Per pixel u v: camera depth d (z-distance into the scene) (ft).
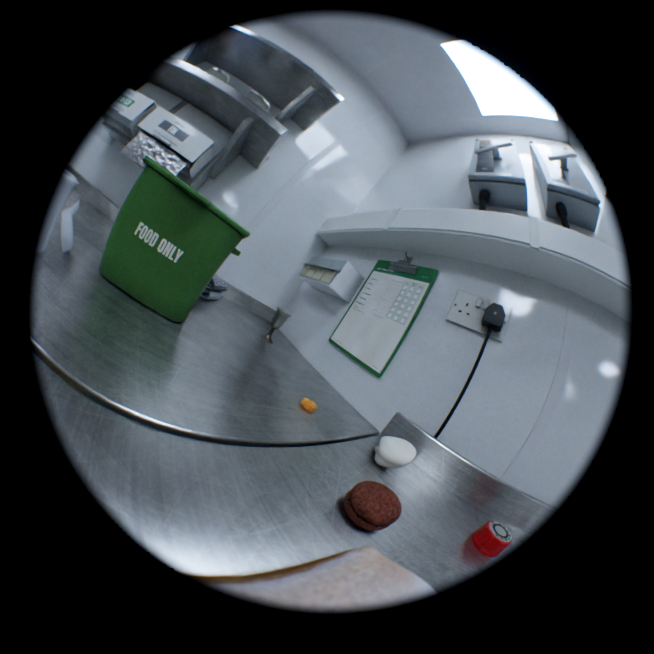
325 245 2.986
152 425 0.266
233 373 0.812
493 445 0.612
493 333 0.927
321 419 0.914
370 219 1.985
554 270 0.590
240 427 0.509
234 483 0.260
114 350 0.306
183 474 0.192
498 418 0.683
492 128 1.384
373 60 1.170
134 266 0.553
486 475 0.455
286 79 1.014
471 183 1.236
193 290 0.803
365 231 1.972
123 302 0.505
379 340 1.529
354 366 1.603
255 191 2.060
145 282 0.618
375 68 1.396
